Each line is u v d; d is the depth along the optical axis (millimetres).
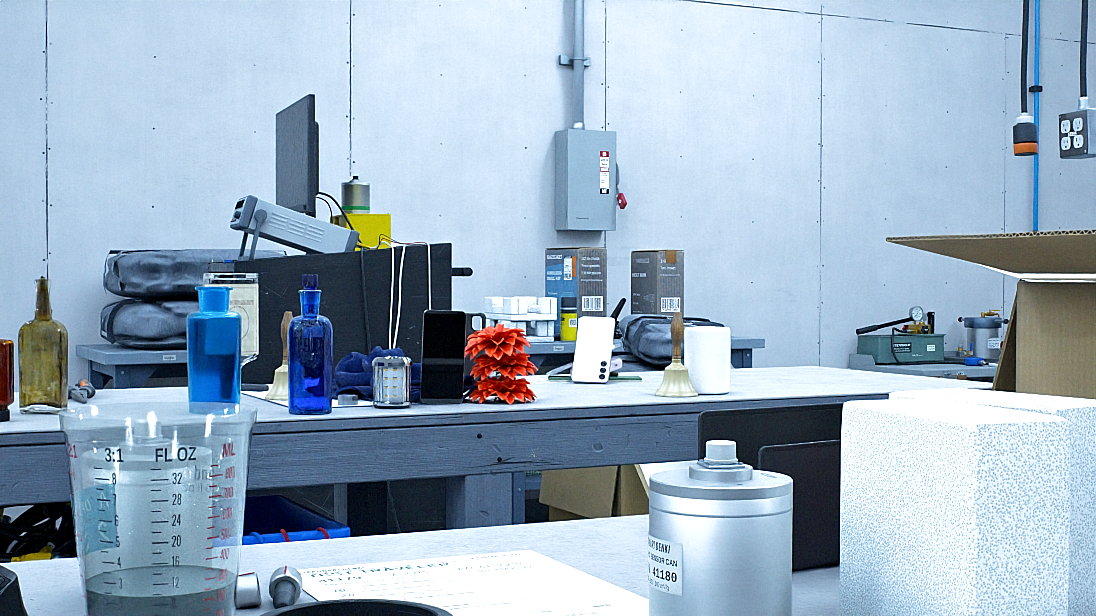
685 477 920
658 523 902
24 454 2153
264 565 1162
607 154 6490
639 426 2631
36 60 5508
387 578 1110
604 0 6610
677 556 888
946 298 7568
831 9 7189
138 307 5163
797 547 1136
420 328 4111
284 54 5944
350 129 6081
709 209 6893
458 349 2584
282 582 1023
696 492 880
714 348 2791
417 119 6214
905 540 898
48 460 2169
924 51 7463
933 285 7526
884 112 7354
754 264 7017
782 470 1129
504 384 2618
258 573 1131
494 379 2654
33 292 5524
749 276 7005
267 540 2355
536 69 6464
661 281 6072
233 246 5868
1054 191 7899
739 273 6979
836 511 1159
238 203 4127
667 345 4679
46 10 5519
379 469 2407
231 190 5859
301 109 4256
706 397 2740
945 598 858
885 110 7356
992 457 836
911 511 891
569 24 6533
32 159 5511
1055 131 7892
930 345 7234
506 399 2587
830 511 1156
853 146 7270
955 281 7593
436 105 6252
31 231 5515
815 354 7195
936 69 7502
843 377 3270
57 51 5541
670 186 6792
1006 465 839
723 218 6930
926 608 876
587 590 1070
